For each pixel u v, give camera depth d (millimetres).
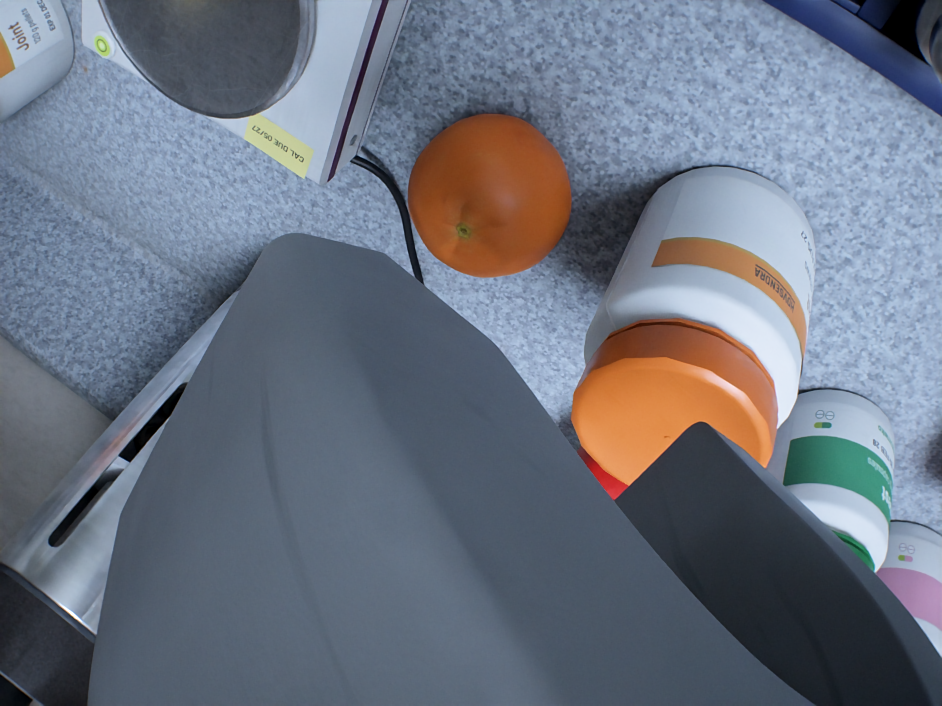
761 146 247
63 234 459
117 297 448
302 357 62
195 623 65
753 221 231
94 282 448
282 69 249
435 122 303
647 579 54
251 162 368
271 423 62
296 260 80
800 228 243
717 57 232
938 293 248
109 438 298
